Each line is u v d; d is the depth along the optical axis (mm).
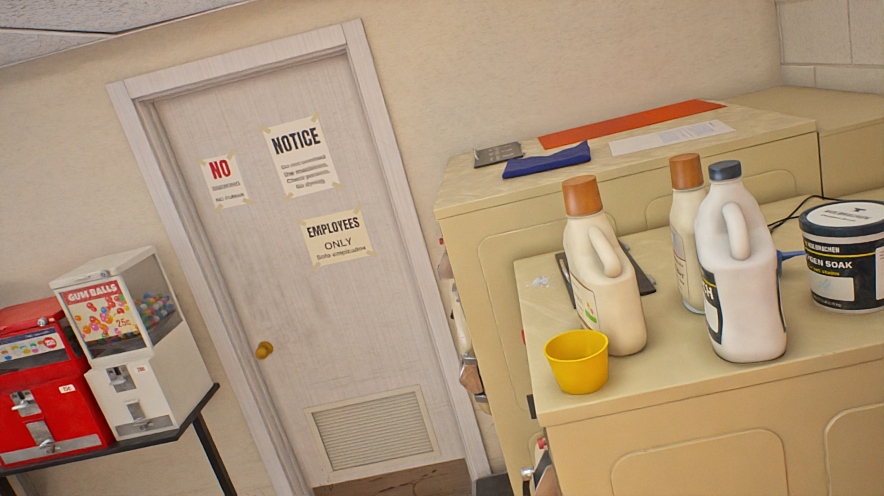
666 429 855
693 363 870
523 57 2138
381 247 2438
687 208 967
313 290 2496
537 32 2113
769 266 786
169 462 2660
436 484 2778
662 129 1734
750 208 819
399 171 2246
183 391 2223
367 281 2482
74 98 2194
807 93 1881
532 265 1414
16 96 2194
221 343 2465
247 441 2624
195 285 2390
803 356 822
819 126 1449
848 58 1735
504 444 1659
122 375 2087
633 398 838
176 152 2330
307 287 2492
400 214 2296
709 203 832
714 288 820
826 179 1430
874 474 870
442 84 2168
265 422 2593
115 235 2348
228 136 2310
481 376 1612
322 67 2231
